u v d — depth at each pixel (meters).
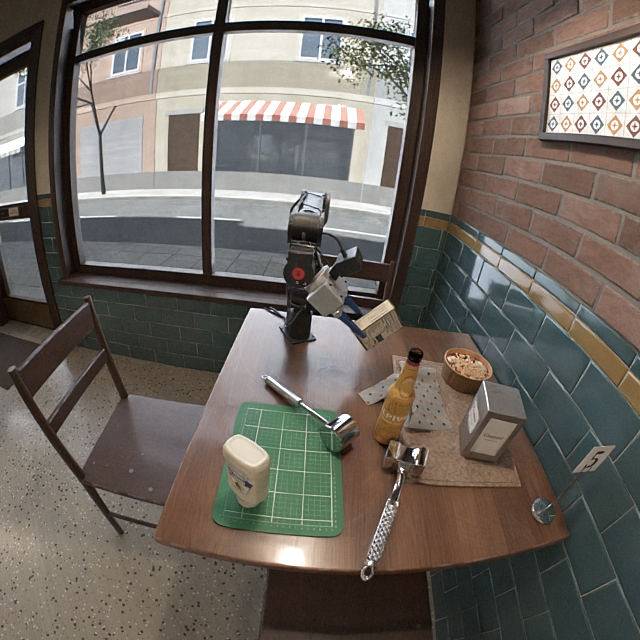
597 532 0.306
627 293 0.373
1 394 1.326
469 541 0.407
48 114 1.107
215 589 0.803
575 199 0.517
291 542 0.415
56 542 0.764
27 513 0.812
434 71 0.989
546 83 0.507
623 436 0.330
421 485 0.522
